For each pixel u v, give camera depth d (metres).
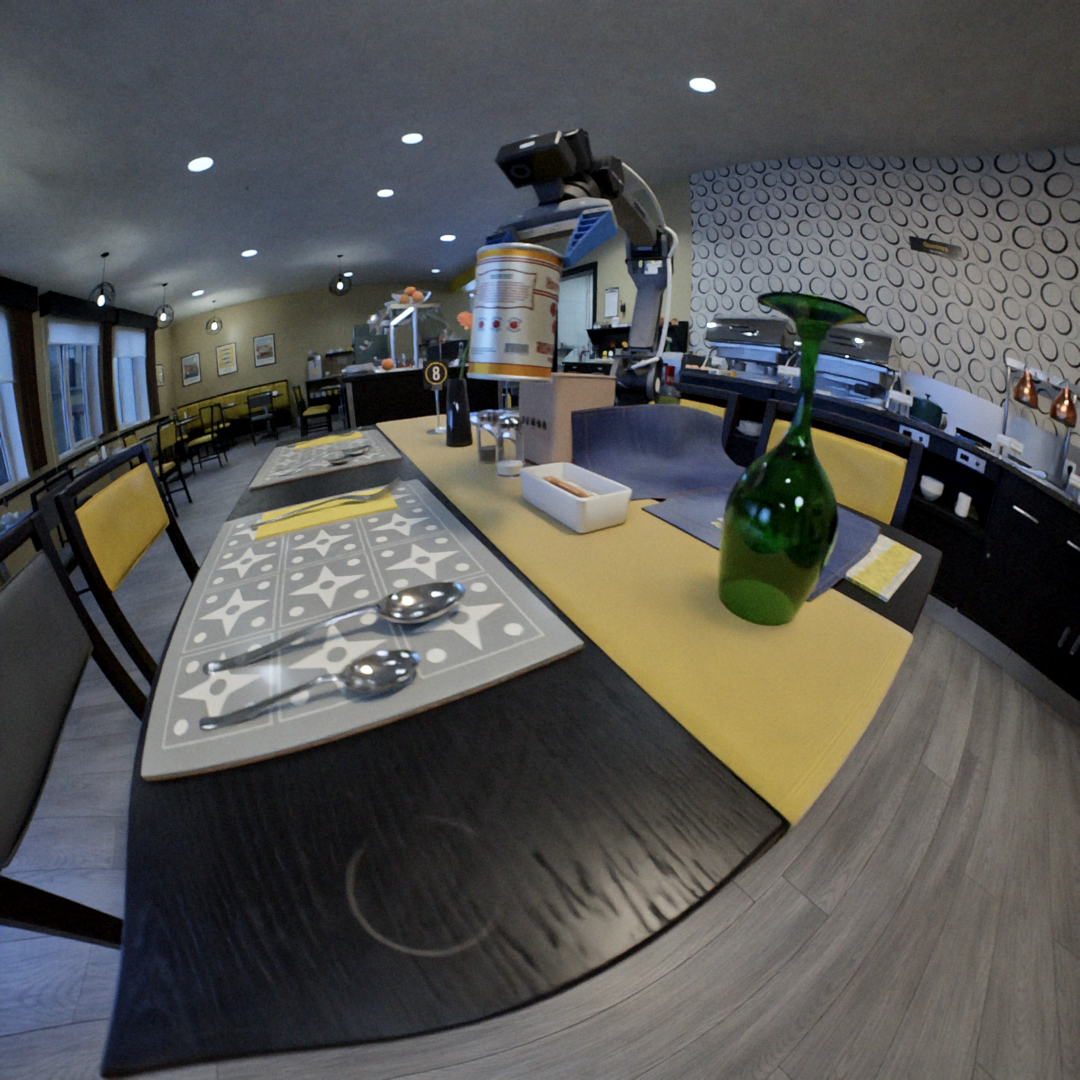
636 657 0.215
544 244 4.339
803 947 0.368
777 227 1.871
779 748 0.150
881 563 0.305
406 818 0.128
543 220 0.303
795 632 0.228
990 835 0.317
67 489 0.302
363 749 0.156
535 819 0.131
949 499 1.362
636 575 0.296
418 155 1.969
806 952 0.352
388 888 0.099
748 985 0.329
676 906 0.094
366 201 2.692
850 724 0.154
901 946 0.231
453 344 7.239
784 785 0.131
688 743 0.162
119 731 0.694
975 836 0.353
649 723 0.174
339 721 0.163
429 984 0.066
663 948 0.467
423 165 2.168
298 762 0.143
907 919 0.285
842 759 0.136
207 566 0.291
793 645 0.216
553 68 0.939
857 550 0.324
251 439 6.025
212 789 0.116
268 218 2.321
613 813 0.133
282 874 0.093
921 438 1.186
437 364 0.785
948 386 1.271
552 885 0.106
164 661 0.181
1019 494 0.730
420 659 0.206
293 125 0.996
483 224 3.915
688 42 0.535
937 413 1.229
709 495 0.455
